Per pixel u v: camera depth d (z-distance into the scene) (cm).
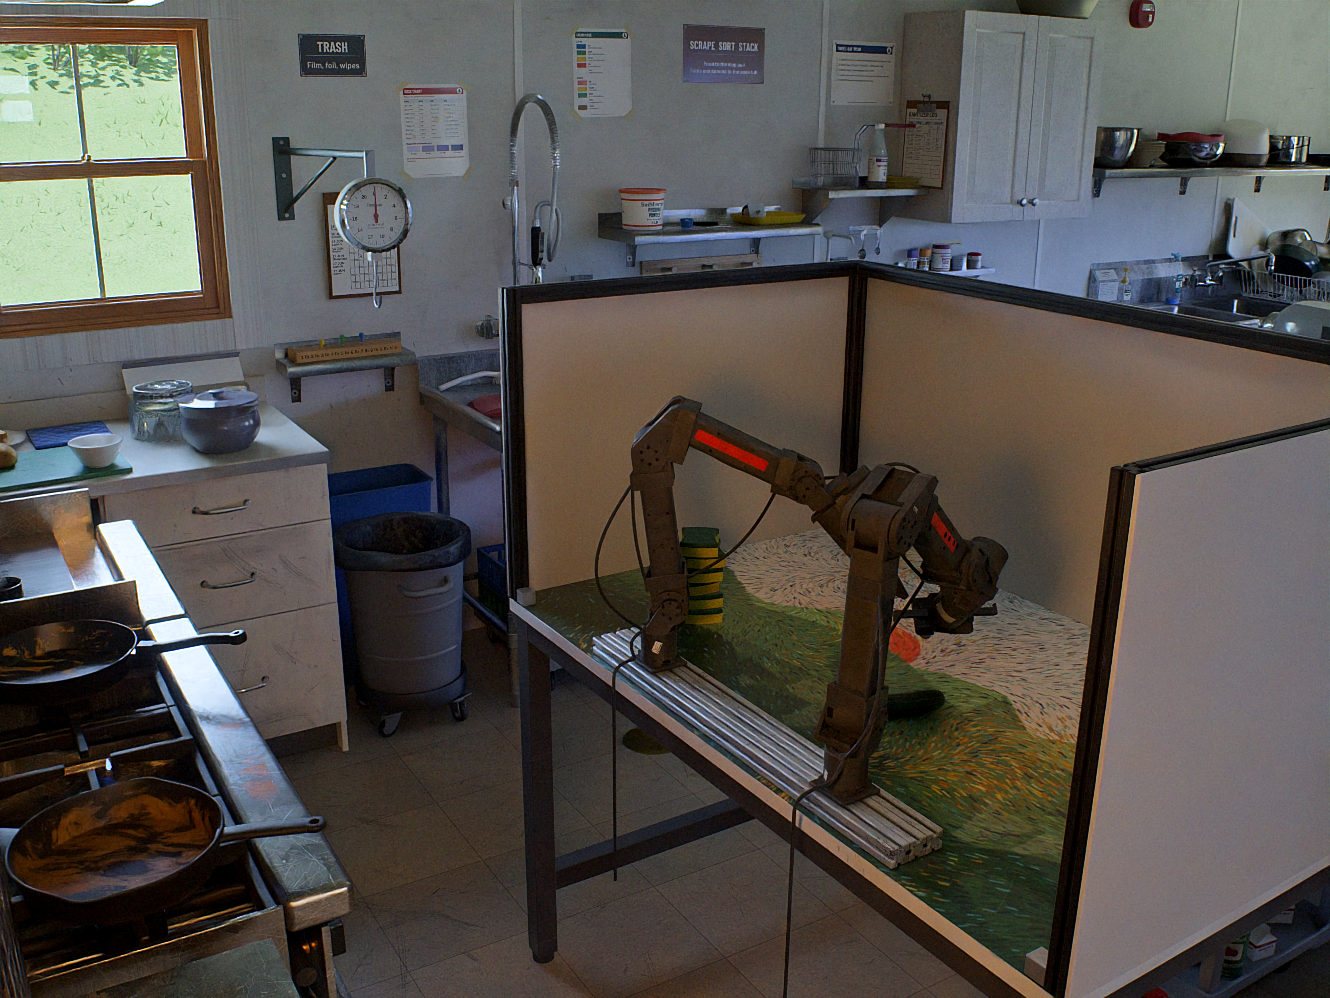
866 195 450.0
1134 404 216.2
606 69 407.4
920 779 179.6
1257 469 126.1
